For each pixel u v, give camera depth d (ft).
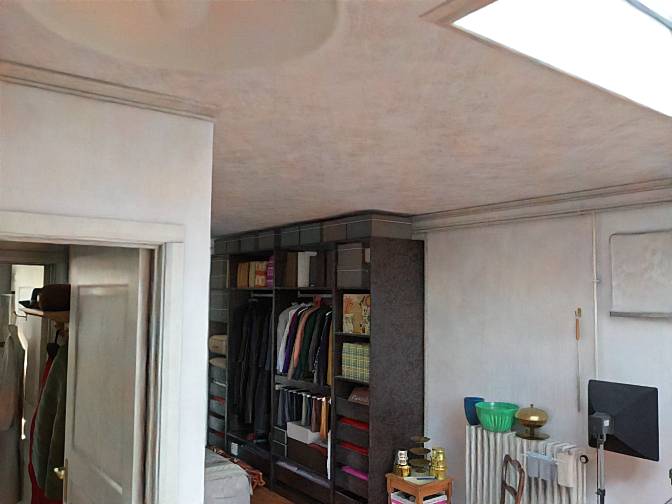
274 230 18.954
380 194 12.868
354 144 8.627
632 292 11.024
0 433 12.355
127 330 6.986
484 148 8.762
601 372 11.716
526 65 5.590
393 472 14.647
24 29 4.912
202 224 6.899
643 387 10.415
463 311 14.748
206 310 6.871
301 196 13.247
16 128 5.763
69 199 6.028
